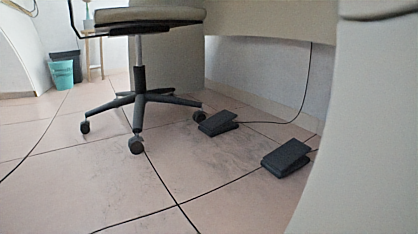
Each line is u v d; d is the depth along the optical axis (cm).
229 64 116.6
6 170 45.3
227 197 43.8
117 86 146.8
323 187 15.9
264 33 79.8
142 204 39.6
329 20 52.7
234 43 108.8
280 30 72.2
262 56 93.5
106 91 132.5
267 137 73.1
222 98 118.3
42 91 131.6
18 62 109.1
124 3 182.4
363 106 11.7
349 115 12.9
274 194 44.1
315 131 74.9
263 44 91.0
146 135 71.9
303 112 79.3
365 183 12.1
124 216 35.2
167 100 79.5
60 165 48.1
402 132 9.8
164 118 87.9
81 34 166.4
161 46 107.5
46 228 30.4
